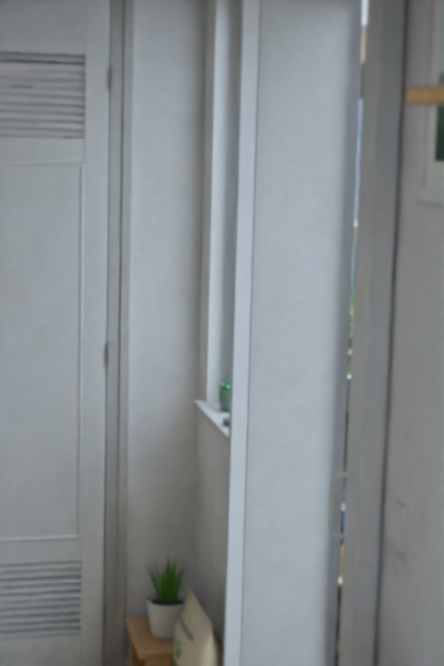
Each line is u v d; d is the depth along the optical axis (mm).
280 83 3100
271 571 3307
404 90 2149
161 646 3684
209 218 3687
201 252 3803
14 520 3802
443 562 2005
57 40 3600
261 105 3098
